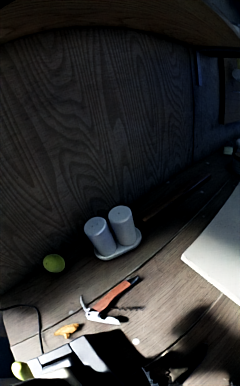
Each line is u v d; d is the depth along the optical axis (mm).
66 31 78
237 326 153
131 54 166
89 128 230
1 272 237
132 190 390
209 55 232
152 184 430
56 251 328
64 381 80
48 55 99
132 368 142
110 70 175
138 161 349
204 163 514
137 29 118
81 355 133
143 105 263
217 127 507
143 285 252
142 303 228
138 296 239
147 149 344
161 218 359
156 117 303
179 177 467
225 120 474
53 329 198
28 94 127
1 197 184
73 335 191
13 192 197
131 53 165
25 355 143
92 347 144
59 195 265
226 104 417
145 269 275
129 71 193
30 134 170
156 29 117
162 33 133
